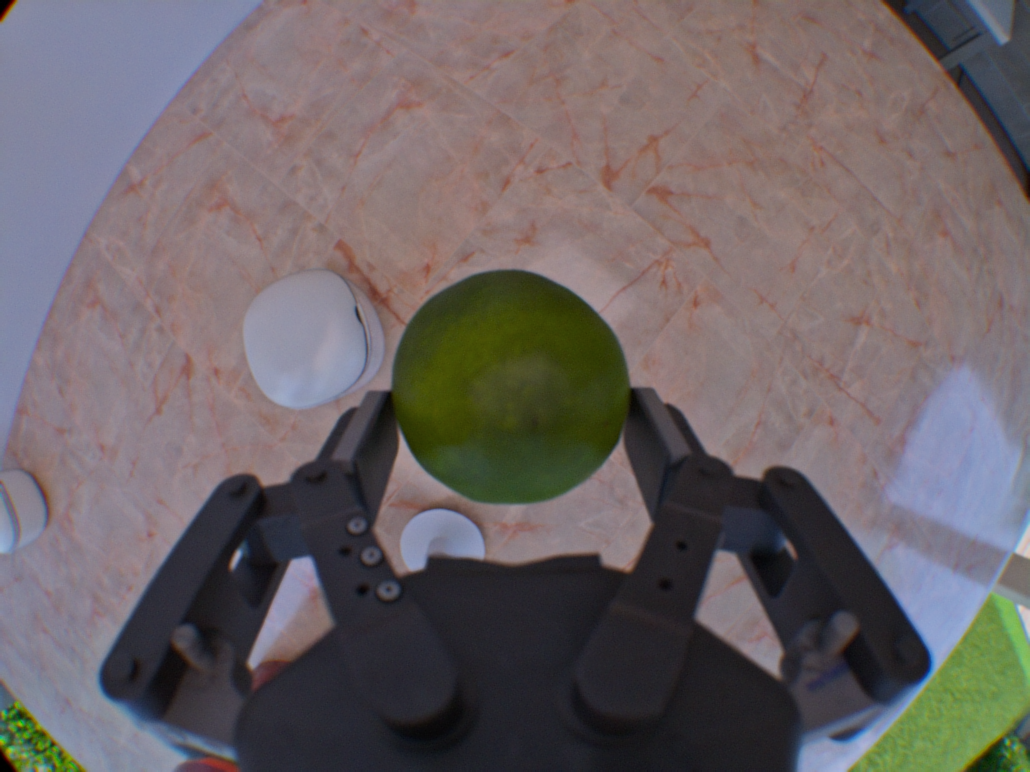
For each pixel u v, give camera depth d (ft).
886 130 1.243
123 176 1.086
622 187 1.203
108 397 1.139
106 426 1.144
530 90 1.167
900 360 1.301
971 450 1.362
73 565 1.160
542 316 0.352
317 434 1.198
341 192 1.155
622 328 1.230
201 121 1.099
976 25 1.598
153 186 1.102
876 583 0.204
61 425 1.126
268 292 0.895
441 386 0.347
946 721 5.048
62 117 0.715
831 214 1.248
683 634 0.171
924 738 4.927
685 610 0.190
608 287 1.220
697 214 1.221
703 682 0.172
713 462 0.312
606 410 0.364
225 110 1.103
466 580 0.231
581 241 1.207
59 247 1.001
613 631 0.174
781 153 1.224
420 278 1.188
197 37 0.970
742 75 1.198
